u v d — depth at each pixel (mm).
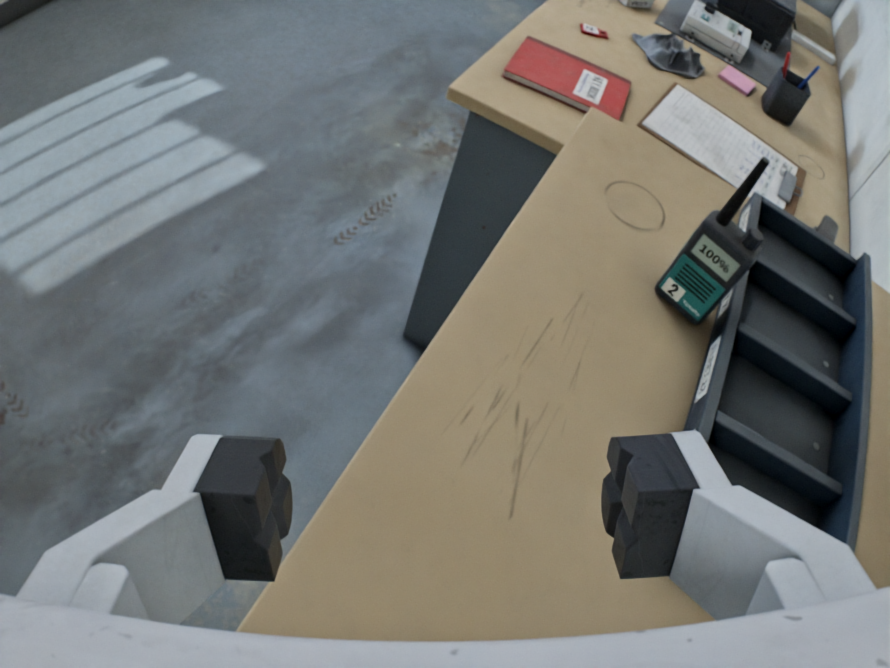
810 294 606
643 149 729
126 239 1548
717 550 81
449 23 2484
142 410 1310
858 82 1329
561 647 51
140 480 1223
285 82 2039
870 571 472
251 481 86
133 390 1330
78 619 51
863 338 571
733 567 79
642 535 88
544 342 534
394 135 1993
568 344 539
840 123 1314
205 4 2242
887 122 1057
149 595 76
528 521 442
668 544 89
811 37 1632
